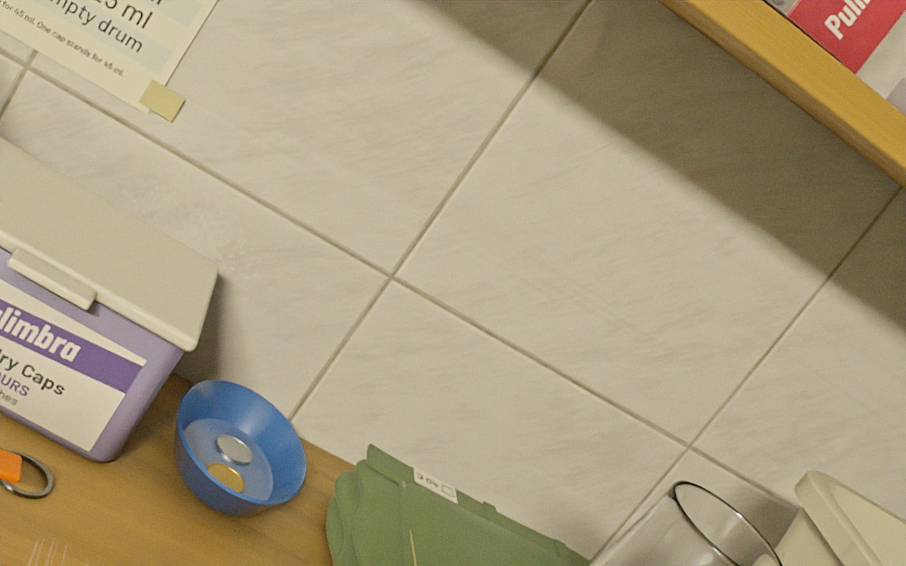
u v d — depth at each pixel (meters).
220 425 0.683
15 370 0.552
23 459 0.545
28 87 0.633
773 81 0.608
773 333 0.762
